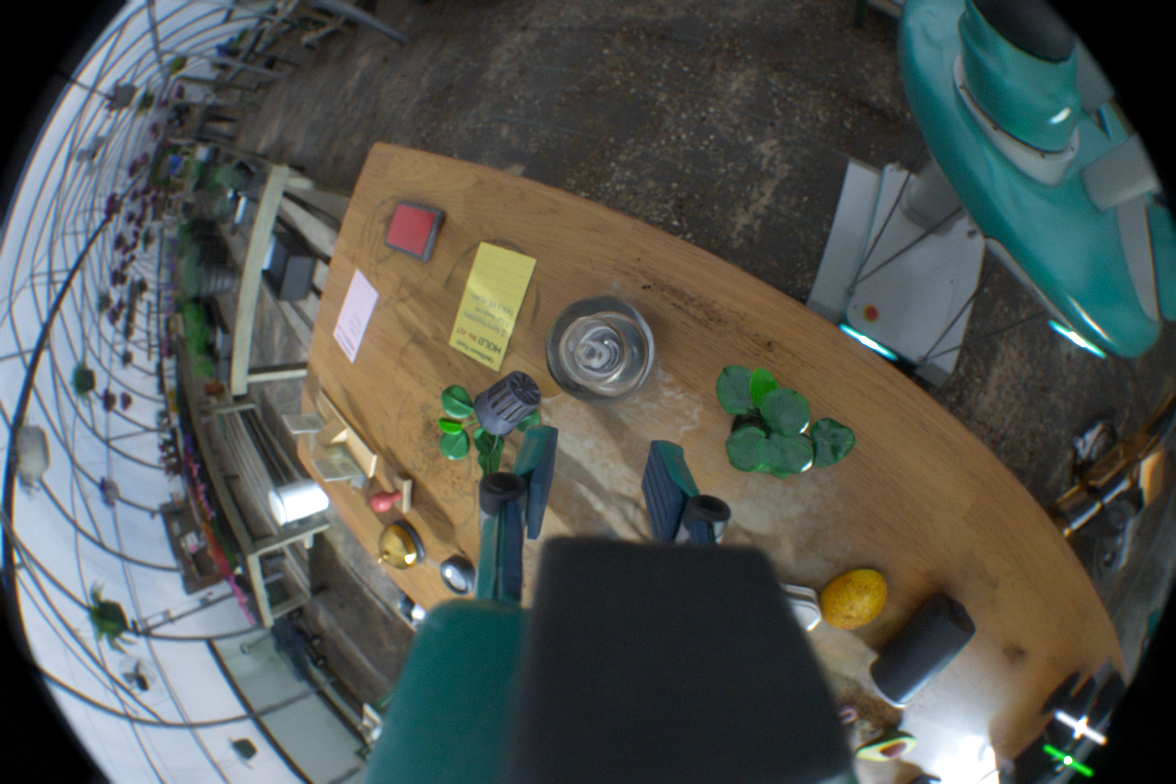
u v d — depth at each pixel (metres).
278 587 3.593
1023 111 0.080
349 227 0.563
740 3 0.879
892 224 0.728
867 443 0.297
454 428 0.403
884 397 0.286
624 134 1.203
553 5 1.196
